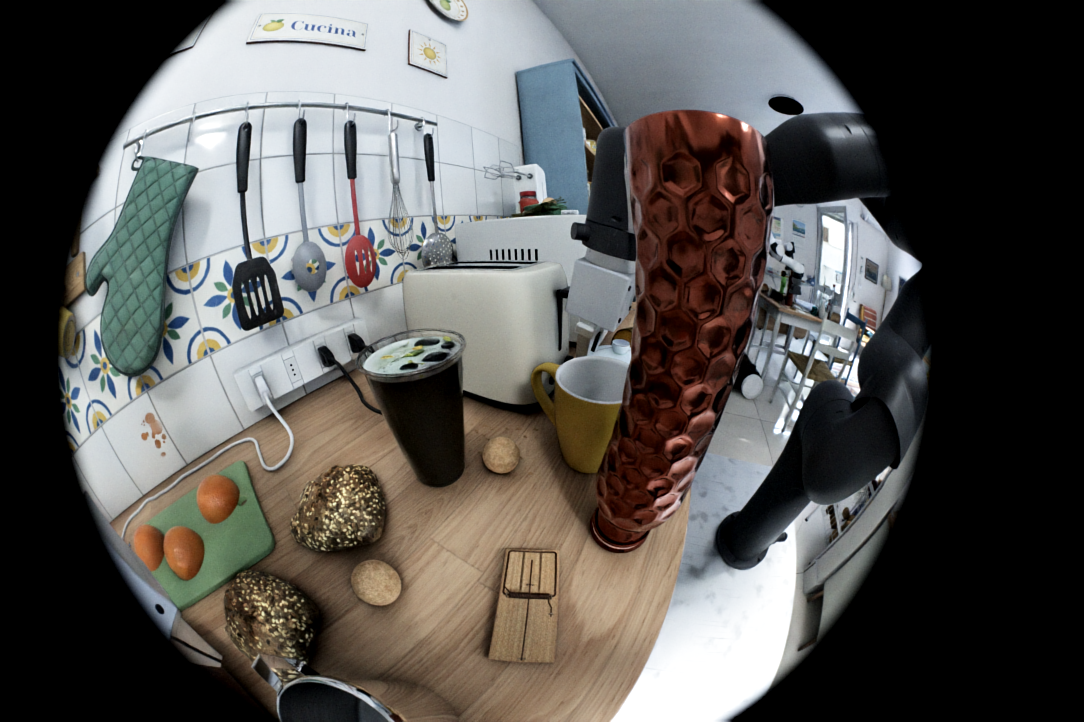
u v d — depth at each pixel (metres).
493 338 0.336
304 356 0.397
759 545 0.183
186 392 0.224
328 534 0.168
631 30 0.749
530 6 0.640
